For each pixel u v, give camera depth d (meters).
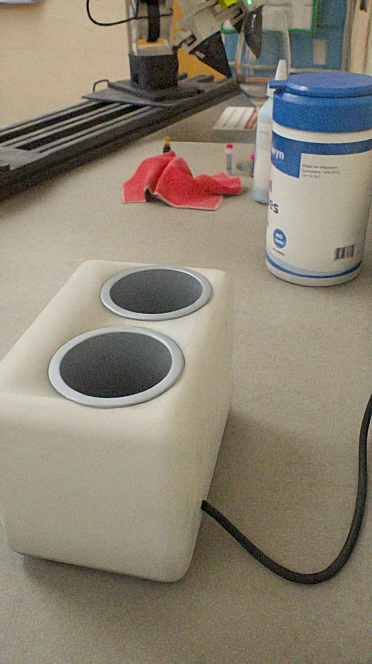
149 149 1.072
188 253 0.704
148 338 0.327
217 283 0.378
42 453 0.289
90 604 0.330
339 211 0.578
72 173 0.968
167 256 0.699
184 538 0.311
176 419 0.274
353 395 0.476
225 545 0.360
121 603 0.330
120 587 0.339
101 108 1.181
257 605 0.327
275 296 0.613
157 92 1.219
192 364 0.307
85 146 0.997
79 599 0.333
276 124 0.574
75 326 0.338
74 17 3.261
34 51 3.411
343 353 0.525
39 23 3.320
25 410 0.282
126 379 0.349
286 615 0.322
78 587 0.339
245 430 0.445
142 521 0.300
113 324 0.338
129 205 0.841
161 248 0.718
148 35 1.192
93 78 3.419
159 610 0.326
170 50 1.217
